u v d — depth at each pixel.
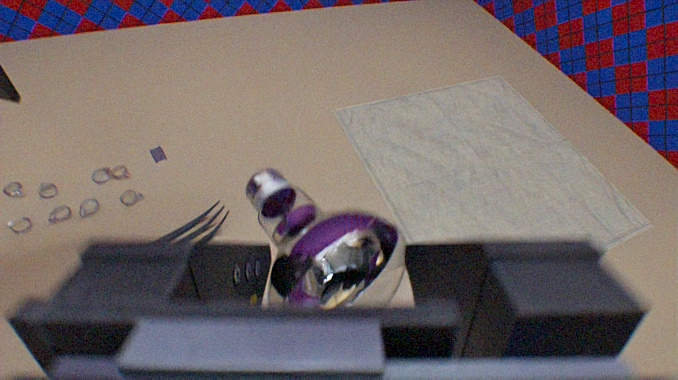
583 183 0.534
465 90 0.648
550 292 0.066
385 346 0.059
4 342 0.324
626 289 0.066
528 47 0.778
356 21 0.765
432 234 0.449
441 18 0.817
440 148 0.547
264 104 0.568
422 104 0.609
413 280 0.149
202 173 0.471
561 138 0.593
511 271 0.071
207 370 0.050
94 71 0.576
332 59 0.665
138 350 0.052
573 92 0.687
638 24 0.581
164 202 0.437
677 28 0.533
